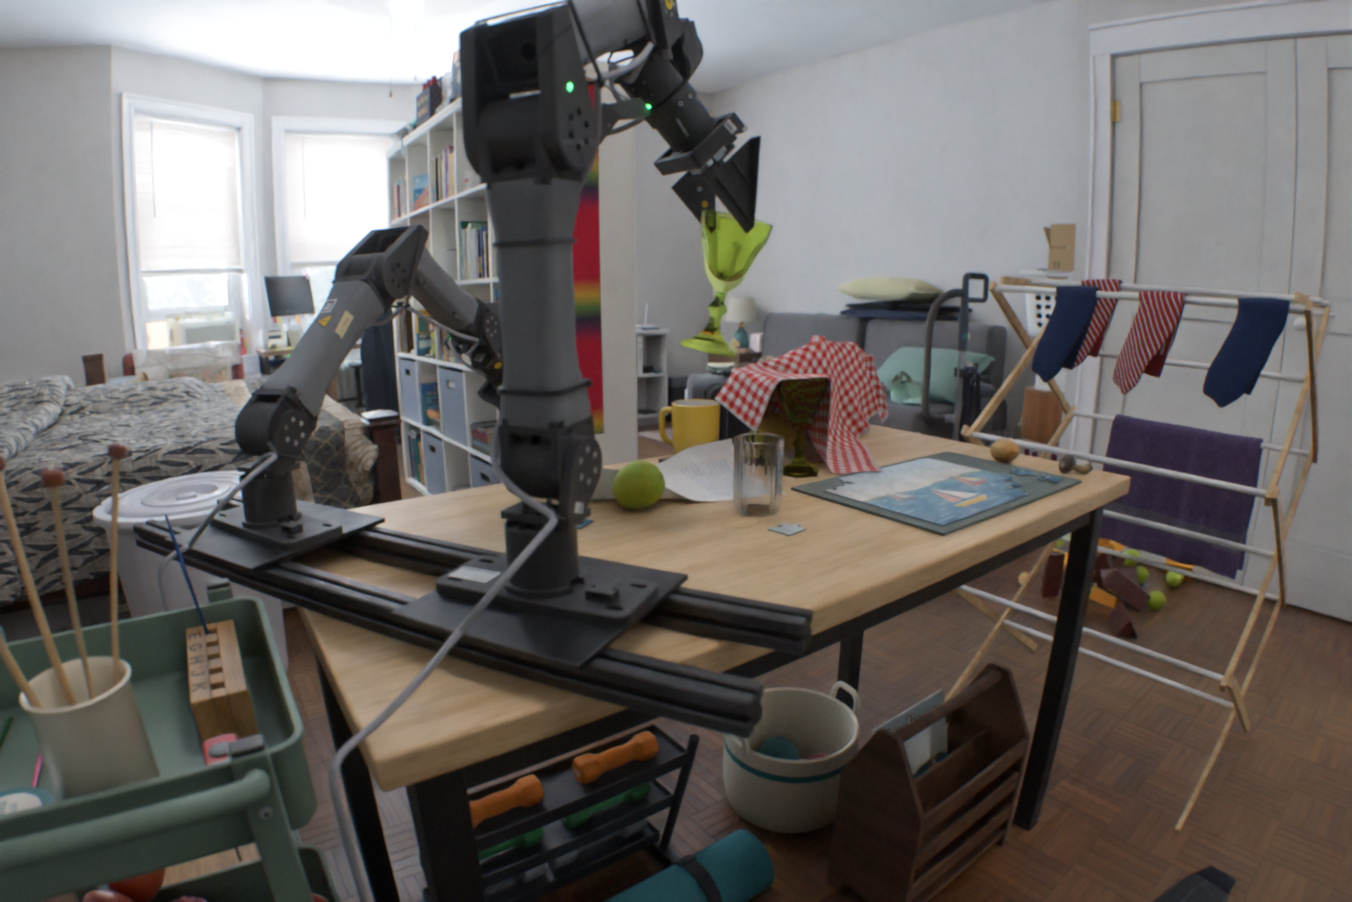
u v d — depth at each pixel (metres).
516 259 0.534
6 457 1.680
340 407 2.620
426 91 2.966
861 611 0.715
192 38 3.482
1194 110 2.189
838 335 4.634
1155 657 1.243
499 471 0.578
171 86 3.756
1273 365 2.140
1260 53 1.938
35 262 3.353
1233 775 1.375
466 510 0.974
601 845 1.262
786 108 5.012
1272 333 1.051
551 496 0.586
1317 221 1.925
